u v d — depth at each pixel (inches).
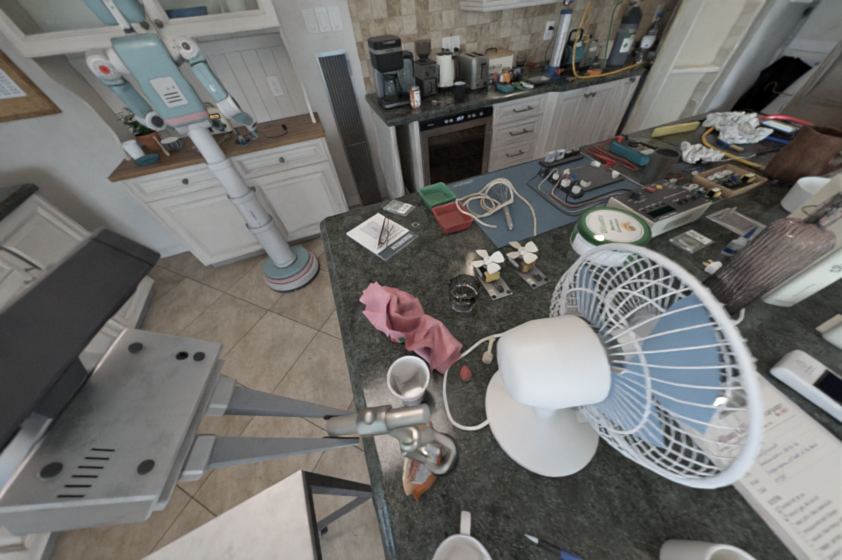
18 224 51.39
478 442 19.57
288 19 64.76
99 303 4.67
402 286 29.91
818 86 65.69
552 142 88.59
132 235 83.88
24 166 65.01
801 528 15.53
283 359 63.52
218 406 7.09
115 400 5.47
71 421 4.97
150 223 83.48
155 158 61.52
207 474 49.23
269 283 75.57
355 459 49.29
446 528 16.65
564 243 32.80
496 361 23.51
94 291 4.70
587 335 11.37
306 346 65.42
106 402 5.38
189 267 87.37
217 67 65.43
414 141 74.15
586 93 80.26
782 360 21.27
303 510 18.71
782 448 18.03
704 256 29.97
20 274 49.16
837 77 62.97
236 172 57.37
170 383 6.15
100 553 43.05
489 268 28.25
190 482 48.58
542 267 30.44
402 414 7.82
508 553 15.77
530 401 11.42
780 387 20.69
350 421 8.27
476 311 27.09
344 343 26.32
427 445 11.09
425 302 28.24
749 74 83.67
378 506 17.99
